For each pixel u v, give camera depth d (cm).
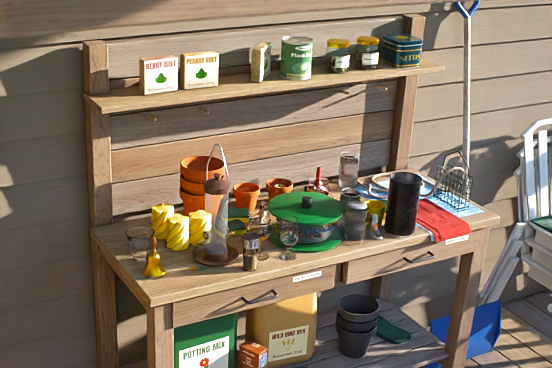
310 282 269.2
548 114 376.9
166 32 272.7
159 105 259.8
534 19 349.7
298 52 280.5
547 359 371.6
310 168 319.4
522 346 380.7
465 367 364.7
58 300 293.8
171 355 254.9
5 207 270.3
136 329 314.4
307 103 307.0
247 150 302.6
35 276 285.5
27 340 292.9
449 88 342.2
